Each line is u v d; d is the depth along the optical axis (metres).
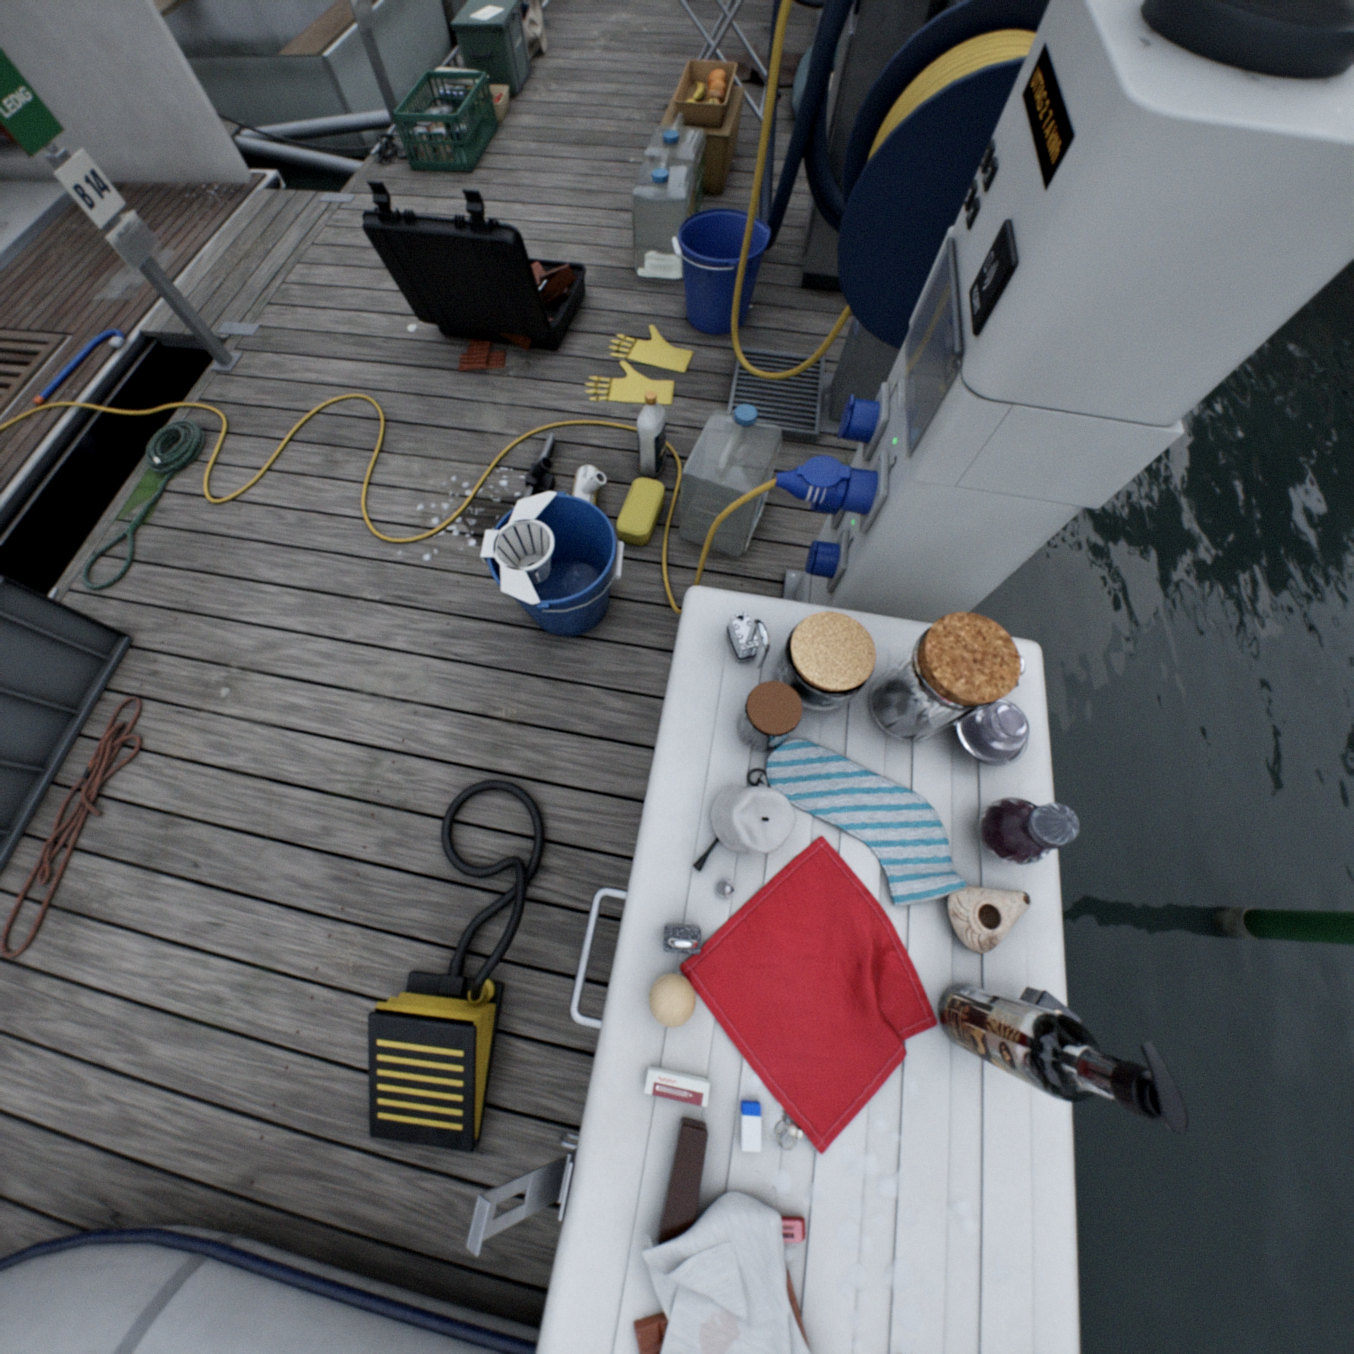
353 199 2.172
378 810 1.208
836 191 1.433
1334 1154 1.255
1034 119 0.433
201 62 2.656
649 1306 0.475
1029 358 0.463
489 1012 1.004
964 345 0.524
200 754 1.264
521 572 1.139
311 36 3.032
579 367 1.739
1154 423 0.492
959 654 0.532
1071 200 0.368
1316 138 0.297
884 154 0.789
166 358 2.481
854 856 0.627
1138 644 1.813
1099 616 1.857
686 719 0.698
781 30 0.958
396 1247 0.915
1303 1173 1.243
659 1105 0.537
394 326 1.844
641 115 2.392
